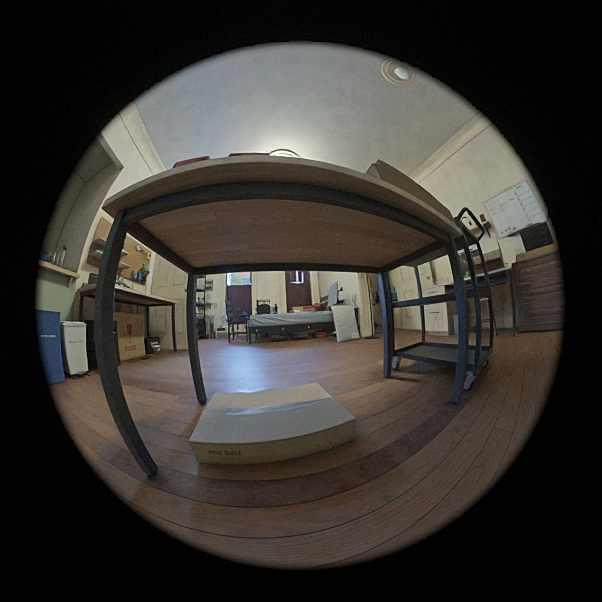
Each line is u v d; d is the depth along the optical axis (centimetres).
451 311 148.8
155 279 185.7
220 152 145.5
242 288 445.9
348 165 199.1
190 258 53.4
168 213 25.1
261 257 64.7
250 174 21.7
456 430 20.8
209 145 124.4
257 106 79.2
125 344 95.3
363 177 23.6
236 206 30.6
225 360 148.6
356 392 69.6
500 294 88.0
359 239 51.9
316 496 16.2
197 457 22.5
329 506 12.9
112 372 13.9
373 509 9.5
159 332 181.8
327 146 160.1
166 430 30.6
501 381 24.0
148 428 26.8
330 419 38.2
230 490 15.9
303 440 31.7
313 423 37.0
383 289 84.1
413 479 13.4
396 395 57.1
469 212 32.5
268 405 48.7
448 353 65.3
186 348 191.0
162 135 65.2
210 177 19.8
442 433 23.2
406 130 92.9
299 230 45.6
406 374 76.9
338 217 38.8
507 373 24.4
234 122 97.5
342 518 9.1
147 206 18.0
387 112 73.2
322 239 52.3
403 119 75.0
